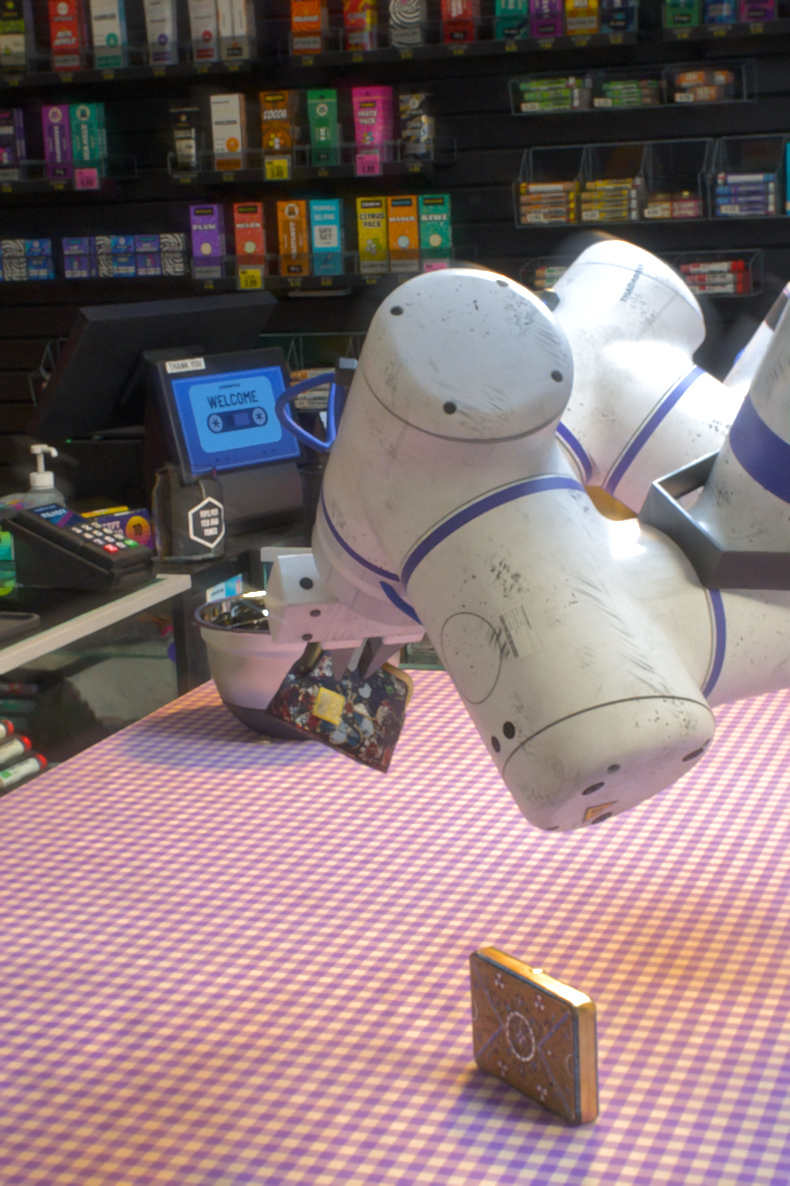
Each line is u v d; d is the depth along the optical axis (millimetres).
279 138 4254
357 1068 1246
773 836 1647
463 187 4326
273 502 2911
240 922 1507
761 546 960
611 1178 1094
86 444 3168
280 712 1229
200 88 4467
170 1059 1272
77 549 2491
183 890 1583
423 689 2188
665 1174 1096
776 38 4032
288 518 2928
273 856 1654
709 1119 1157
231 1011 1342
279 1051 1276
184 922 1512
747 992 1335
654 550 942
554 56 4188
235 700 1989
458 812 1749
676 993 1338
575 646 892
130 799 1832
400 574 958
